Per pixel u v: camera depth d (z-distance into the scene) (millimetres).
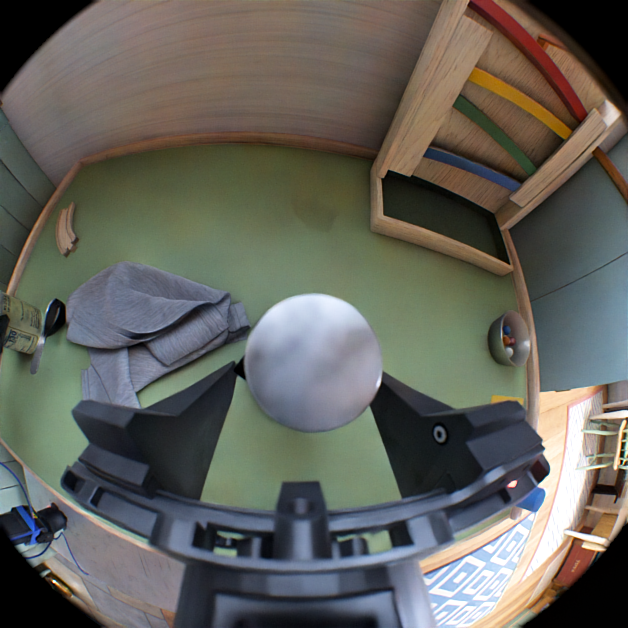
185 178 296
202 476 73
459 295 291
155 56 145
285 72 222
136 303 212
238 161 318
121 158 305
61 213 240
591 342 212
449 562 521
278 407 56
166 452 54
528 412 245
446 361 257
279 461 200
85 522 158
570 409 864
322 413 57
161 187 286
